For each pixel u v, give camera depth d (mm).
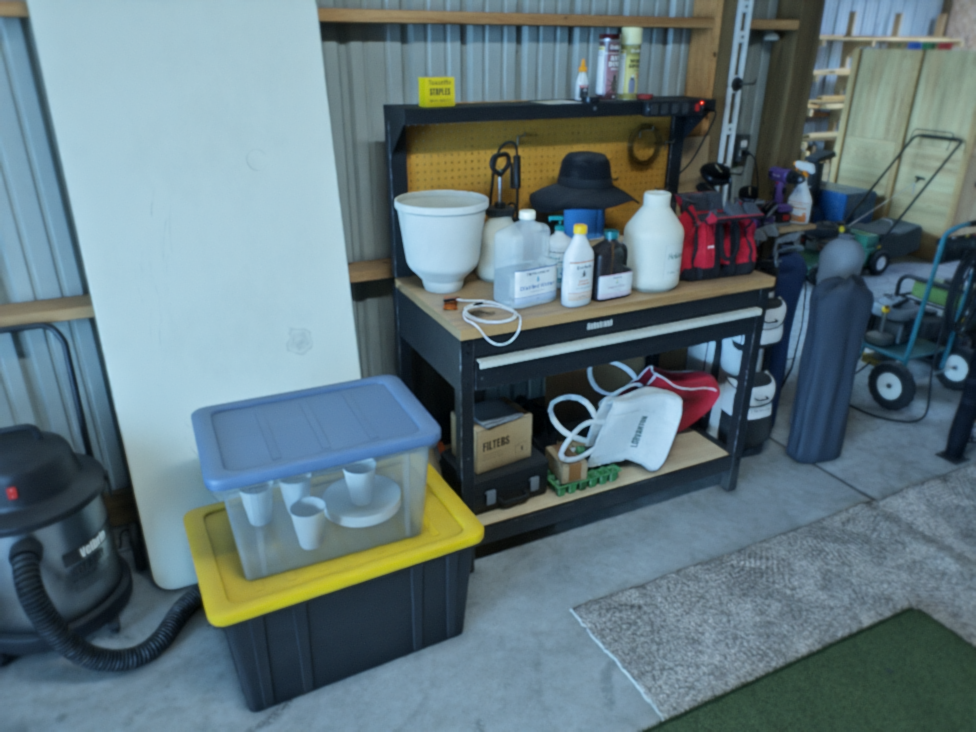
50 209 2283
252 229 2267
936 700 1987
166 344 2232
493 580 2473
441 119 2268
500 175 2435
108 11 1982
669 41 3044
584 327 2320
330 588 1887
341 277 2422
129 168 2086
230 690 2047
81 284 2404
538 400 3399
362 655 2073
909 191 6215
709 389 2882
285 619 1879
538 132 2622
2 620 2050
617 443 2689
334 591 1906
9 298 2341
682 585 2442
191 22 2073
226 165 2195
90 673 2098
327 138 2305
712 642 2211
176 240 2180
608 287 2333
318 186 2325
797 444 3178
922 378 3988
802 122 3338
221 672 2105
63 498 2019
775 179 3273
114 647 2188
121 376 2197
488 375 2225
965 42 9083
